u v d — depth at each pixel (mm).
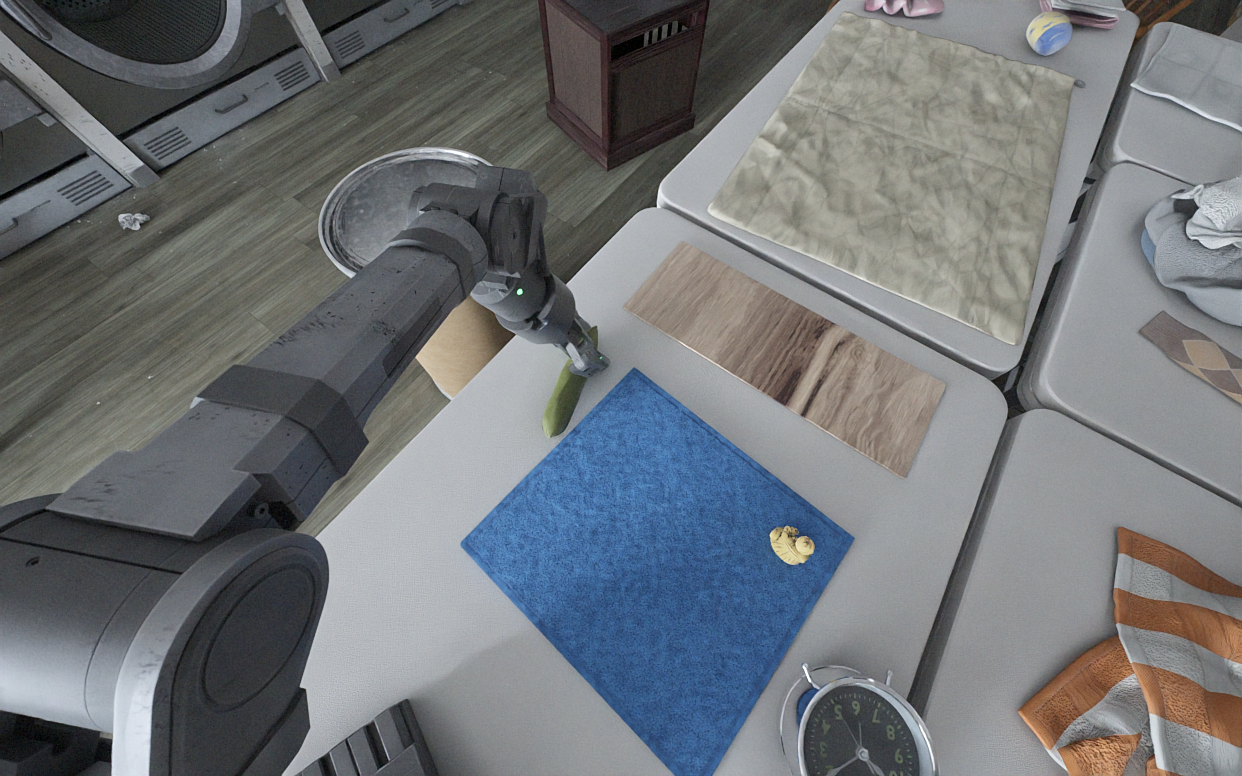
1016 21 1008
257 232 1783
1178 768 391
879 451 547
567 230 1830
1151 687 416
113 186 1807
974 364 615
